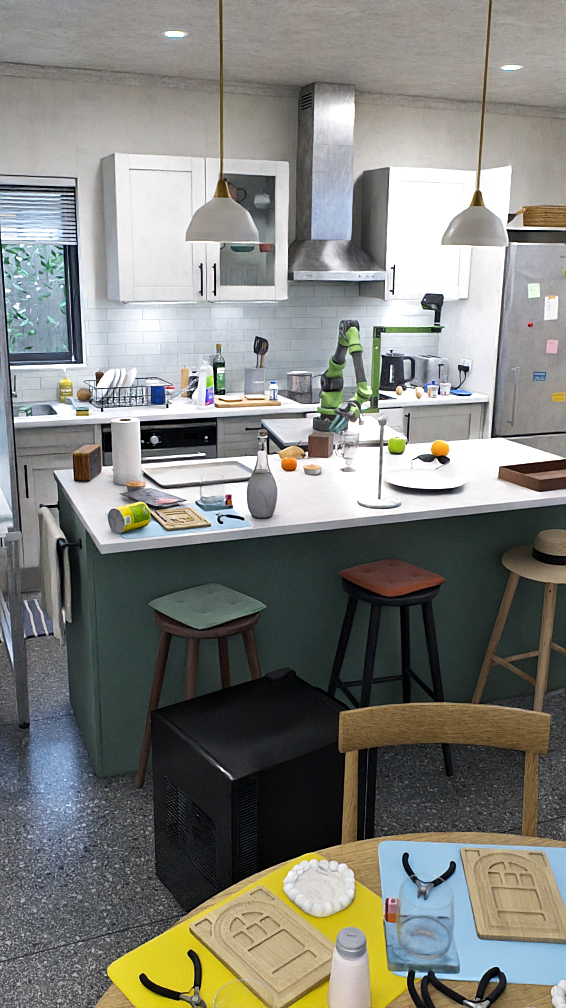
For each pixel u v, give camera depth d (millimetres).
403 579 2942
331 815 2296
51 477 4520
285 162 4789
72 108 4647
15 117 4561
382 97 5187
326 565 3138
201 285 4750
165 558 2910
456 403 5224
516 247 5004
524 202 5754
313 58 4275
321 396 4118
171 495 2990
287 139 5095
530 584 3496
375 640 2913
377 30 3728
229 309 5214
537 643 3587
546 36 3799
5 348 2963
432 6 3360
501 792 2975
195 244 4726
